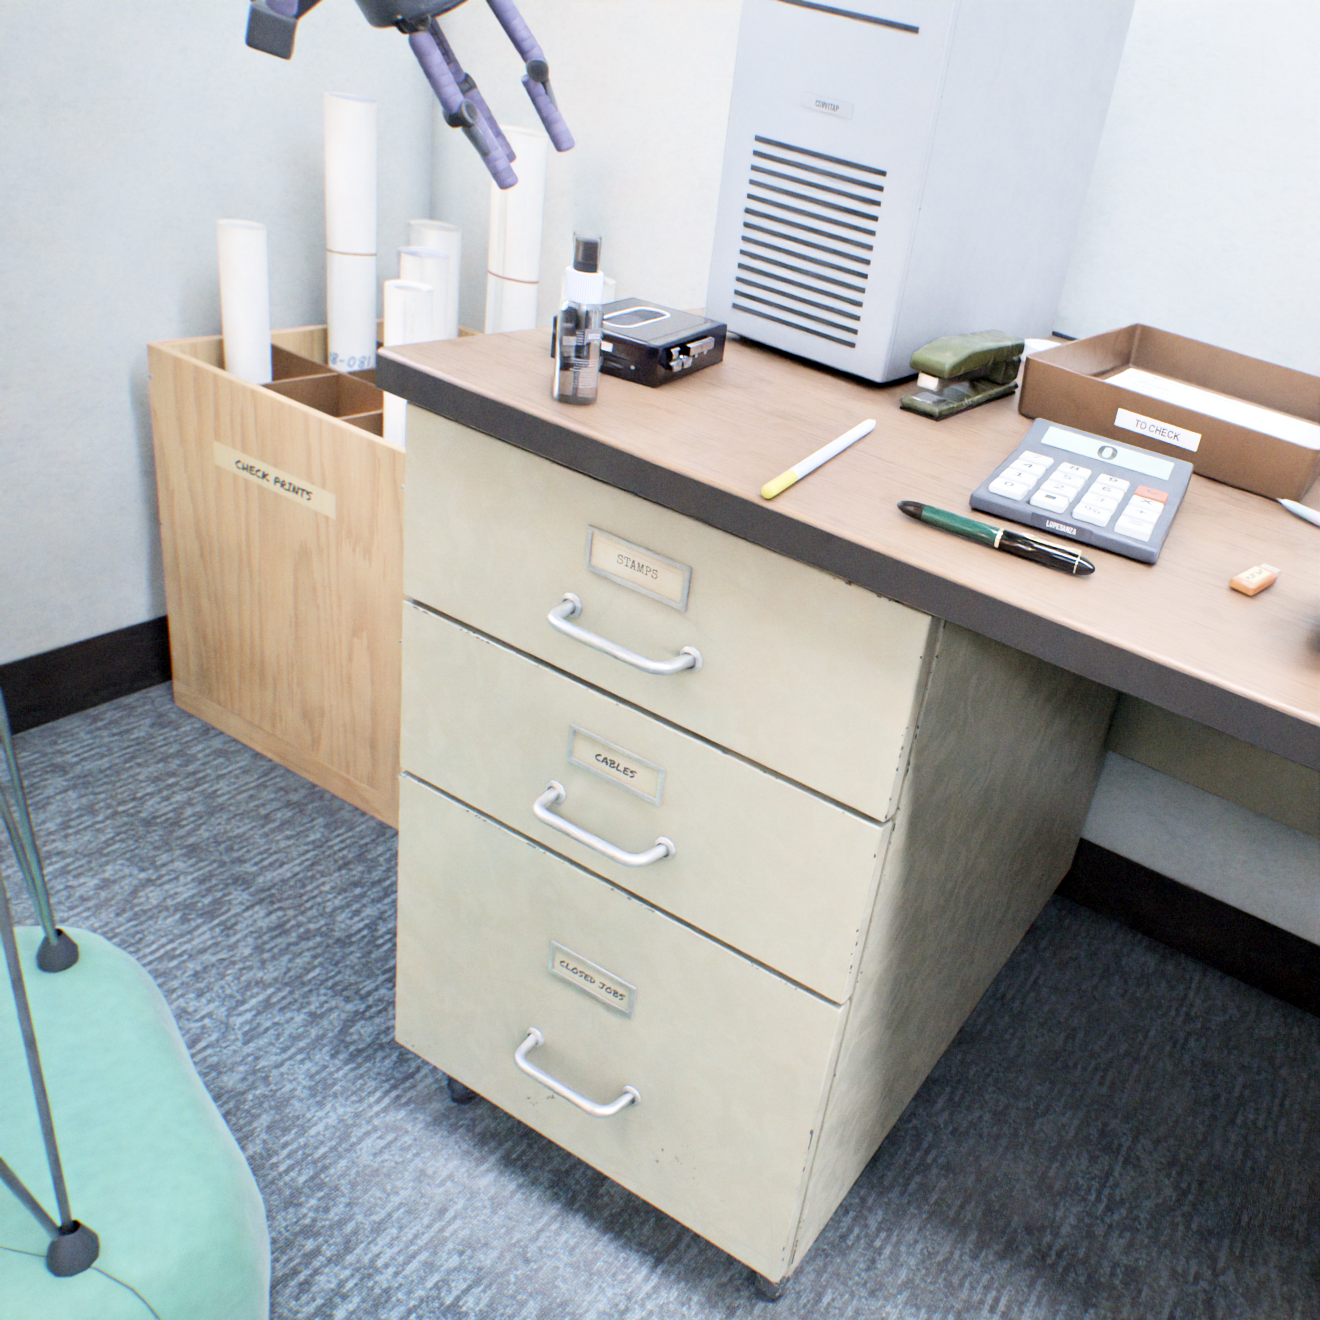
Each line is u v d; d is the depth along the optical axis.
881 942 0.827
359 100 1.431
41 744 1.457
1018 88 0.973
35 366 1.331
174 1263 0.786
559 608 0.777
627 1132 0.951
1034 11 0.947
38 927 0.999
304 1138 1.064
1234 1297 1.125
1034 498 0.737
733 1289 1.025
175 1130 0.853
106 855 1.317
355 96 1.431
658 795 0.813
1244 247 1.267
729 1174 0.912
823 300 0.938
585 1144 0.981
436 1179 1.057
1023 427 0.951
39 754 1.440
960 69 0.870
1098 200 1.317
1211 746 1.351
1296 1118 1.351
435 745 0.902
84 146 1.294
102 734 1.498
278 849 1.383
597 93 1.550
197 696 1.553
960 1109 1.257
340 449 1.286
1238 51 1.210
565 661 0.814
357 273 1.474
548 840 0.880
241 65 1.414
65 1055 0.887
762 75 0.901
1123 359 1.230
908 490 0.751
